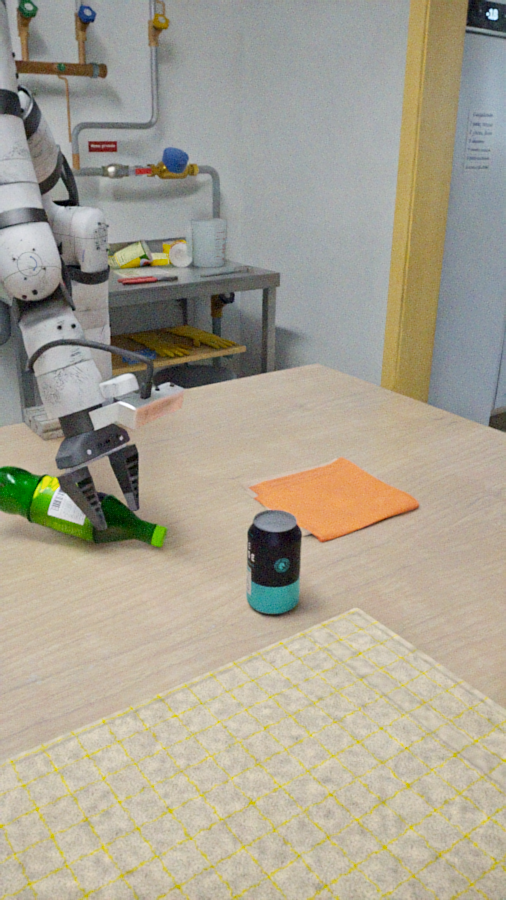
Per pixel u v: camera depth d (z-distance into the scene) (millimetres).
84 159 2429
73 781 583
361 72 2211
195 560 901
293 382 1553
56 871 508
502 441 1270
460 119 2424
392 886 502
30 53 2221
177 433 1280
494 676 712
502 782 587
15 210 818
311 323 2660
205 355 2448
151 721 646
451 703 672
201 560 901
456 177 2501
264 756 611
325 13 2273
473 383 2932
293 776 592
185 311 2812
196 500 1048
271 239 2739
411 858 523
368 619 789
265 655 732
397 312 2295
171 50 2478
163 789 578
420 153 2117
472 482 1116
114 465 932
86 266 1173
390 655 734
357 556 915
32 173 841
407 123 2099
